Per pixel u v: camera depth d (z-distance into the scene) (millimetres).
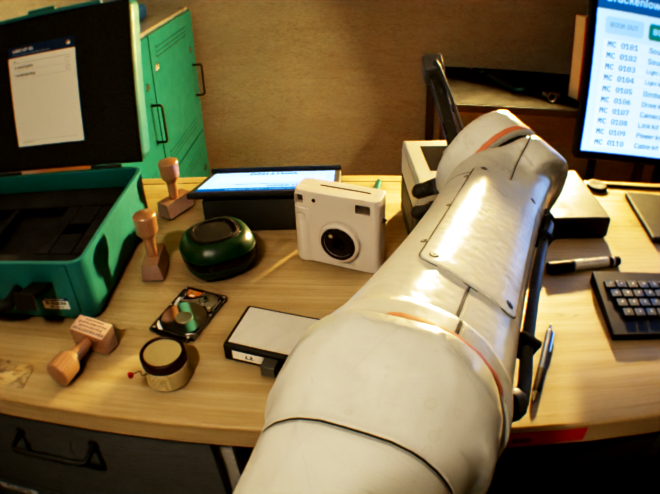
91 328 677
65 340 703
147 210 782
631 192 980
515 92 1824
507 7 1983
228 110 2312
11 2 1461
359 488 124
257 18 2083
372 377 144
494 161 341
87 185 935
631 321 674
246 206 899
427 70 454
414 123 2296
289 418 143
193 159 2142
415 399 138
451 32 2065
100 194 913
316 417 139
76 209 873
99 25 825
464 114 2256
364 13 2050
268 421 151
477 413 142
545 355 641
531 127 2260
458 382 143
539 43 2051
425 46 2108
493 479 945
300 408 143
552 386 610
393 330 153
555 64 2093
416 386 140
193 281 812
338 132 2342
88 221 837
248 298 775
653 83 775
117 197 900
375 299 180
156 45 1672
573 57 1716
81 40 834
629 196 966
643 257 817
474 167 328
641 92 788
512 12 1992
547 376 625
